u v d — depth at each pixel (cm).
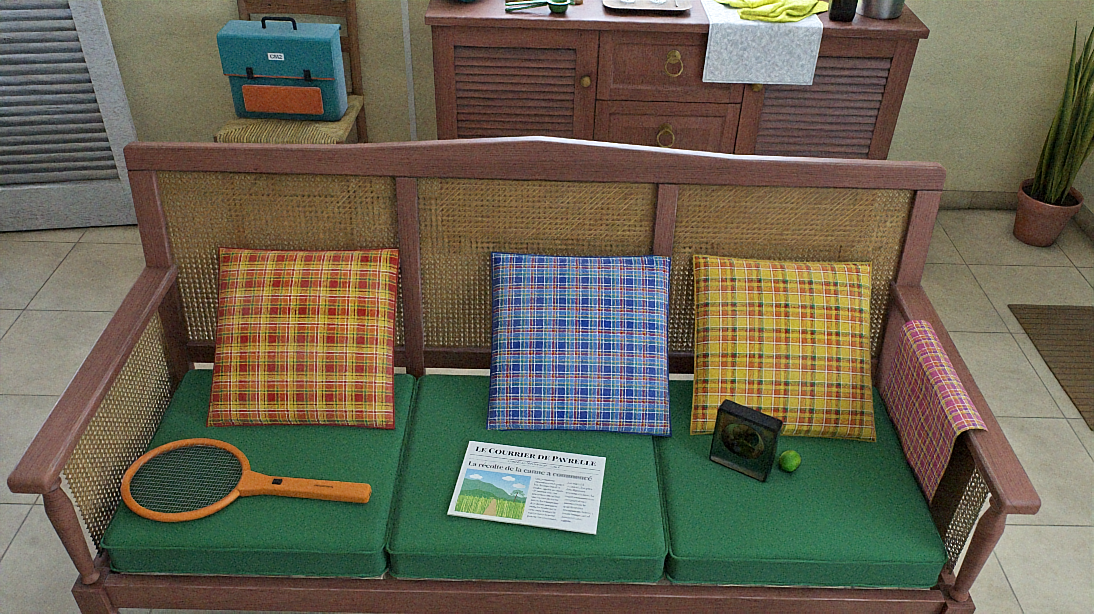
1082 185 349.9
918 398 186.1
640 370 192.8
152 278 198.9
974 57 322.2
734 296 196.2
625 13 271.8
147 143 190.7
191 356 213.5
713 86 281.7
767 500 181.1
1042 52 321.0
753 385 192.3
